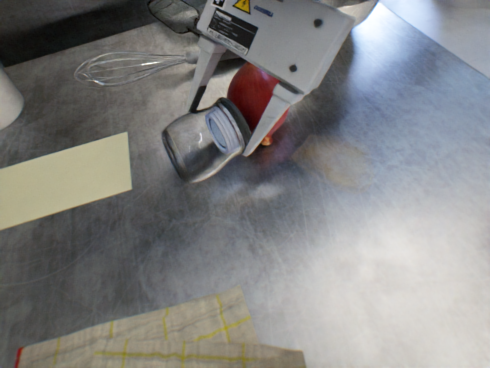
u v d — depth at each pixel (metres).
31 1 0.572
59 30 0.620
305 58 0.275
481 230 0.283
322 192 0.327
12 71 0.553
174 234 0.319
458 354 0.231
